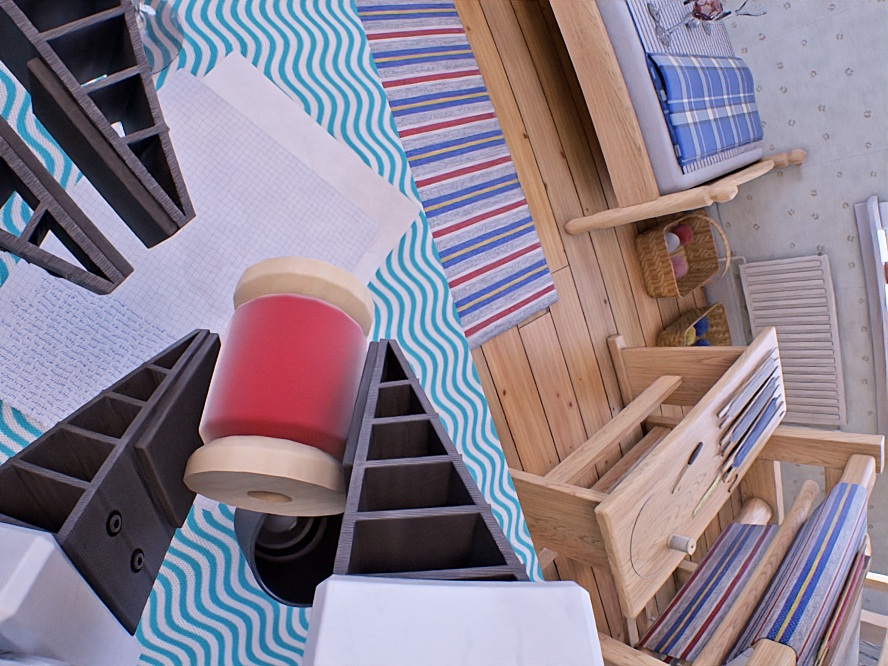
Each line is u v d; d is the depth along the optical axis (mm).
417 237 462
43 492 60
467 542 65
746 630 1066
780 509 1614
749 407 1226
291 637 382
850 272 1719
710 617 1225
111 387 75
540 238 1636
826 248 1765
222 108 357
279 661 374
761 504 1618
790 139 1708
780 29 1543
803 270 1828
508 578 54
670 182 1365
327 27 409
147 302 328
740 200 1983
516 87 1594
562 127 1719
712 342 2206
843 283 1758
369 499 70
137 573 66
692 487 1073
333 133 414
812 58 1505
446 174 1413
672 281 1862
